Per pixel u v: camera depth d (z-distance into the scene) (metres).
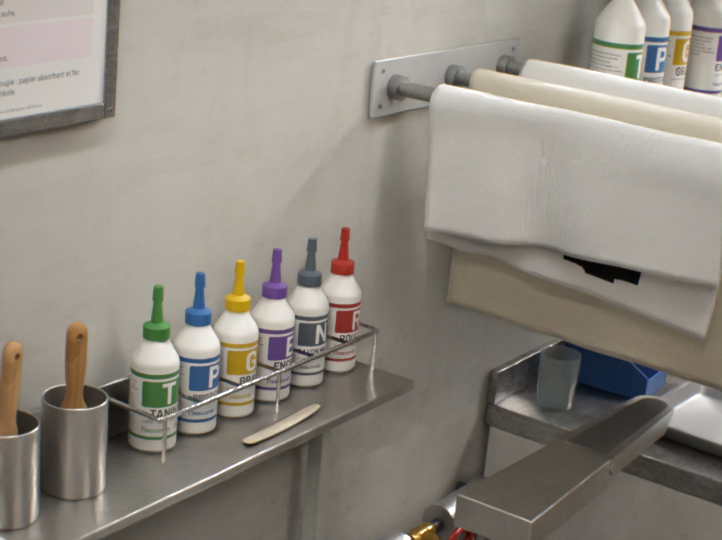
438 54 2.183
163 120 1.739
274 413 1.874
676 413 2.622
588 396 2.670
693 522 2.418
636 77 2.422
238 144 1.866
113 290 1.741
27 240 1.605
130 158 1.709
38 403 1.681
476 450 2.623
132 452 1.730
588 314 2.150
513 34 2.368
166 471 1.692
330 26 1.962
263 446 1.780
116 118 1.673
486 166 2.017
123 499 1.617
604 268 2.000
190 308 1.764
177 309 1.847
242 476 2.051
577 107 2.090
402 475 2.424
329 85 1.993
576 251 1.973
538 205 2.002
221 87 1.811
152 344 1.703
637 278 1.976
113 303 1.746
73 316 1.695
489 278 2.237
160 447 1.731
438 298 2.378
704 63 2.708
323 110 1.996
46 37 1.533
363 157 2.103
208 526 2.014
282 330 1.875
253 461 1.752
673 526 2.441
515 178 2.002
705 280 1.866
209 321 1.765
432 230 2.084
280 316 1.873
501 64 2.326
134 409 1.706
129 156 1.706
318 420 1.866
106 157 1.675
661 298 1.963
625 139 1.900
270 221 1.961
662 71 2.533
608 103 2.069
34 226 1.609
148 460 1.714
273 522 2.144
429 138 2.058
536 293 2.193
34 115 1.543
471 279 2.256
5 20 1.481
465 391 2.533
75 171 1.640
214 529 2.027
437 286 2.366
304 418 1.859
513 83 2.147
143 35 1.675
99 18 1.589
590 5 2.564
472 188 2.036
